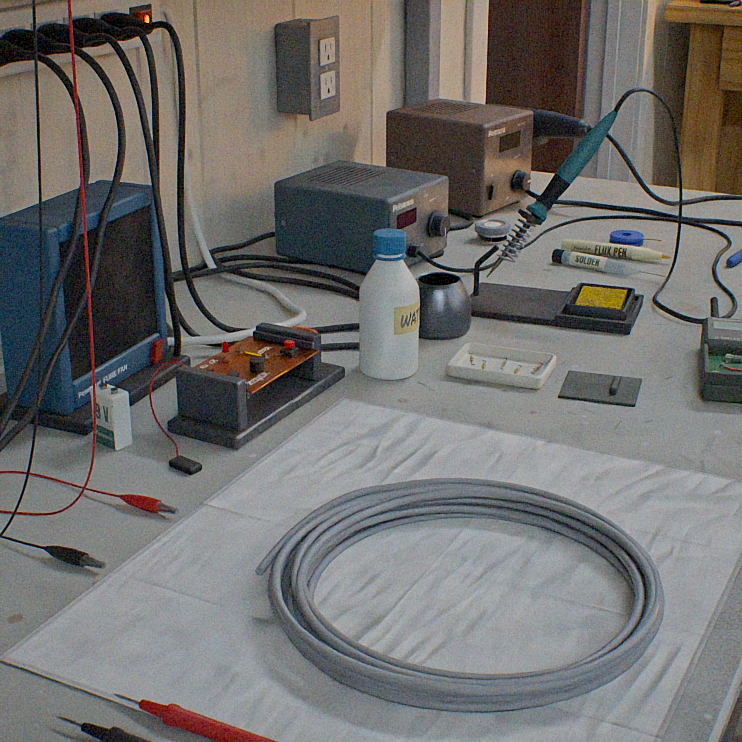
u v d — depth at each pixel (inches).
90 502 35.00
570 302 48.17
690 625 29.28
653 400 41.40
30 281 37.80
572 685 26.39
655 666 27.82
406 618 29.60
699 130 119.43
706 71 117.23
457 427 39.36
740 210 63.16
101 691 27.02
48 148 45.19
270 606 30.08
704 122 118.95
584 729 25.83
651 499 34.98
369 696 26.87
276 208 54.43
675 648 28.44
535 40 114.00
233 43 54.53
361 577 31.27
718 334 43.68
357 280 52.94
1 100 42.65
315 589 30.77
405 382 42.84
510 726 25.93
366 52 65.65
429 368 43.98
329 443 38.32
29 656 28.19
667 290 51.70
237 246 56.70
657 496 35.14
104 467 36.98
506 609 29.94
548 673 26.53
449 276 47.48
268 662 28.00
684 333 47.11
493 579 31.17
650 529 33.44
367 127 67.26
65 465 37.11
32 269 37.60
